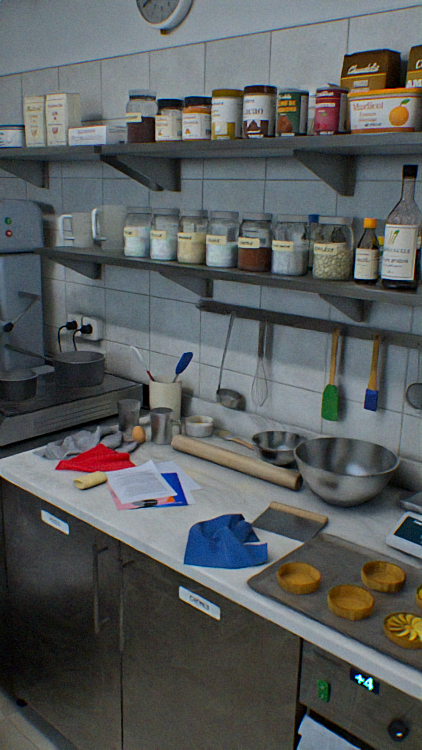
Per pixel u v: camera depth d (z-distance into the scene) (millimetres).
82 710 1924
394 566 1427
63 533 1829
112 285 2578
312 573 1414
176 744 1650
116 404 2366
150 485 1837
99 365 2398
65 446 2080
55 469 1934
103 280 2608
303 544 1531
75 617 1862
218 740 1539
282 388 2113
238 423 2234
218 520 1564
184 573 1474
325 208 1900
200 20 2085
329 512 1714
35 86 2683
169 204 2302
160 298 2413
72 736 1989
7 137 2512
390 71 1617
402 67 1684
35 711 2266
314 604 1325
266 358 2135
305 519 1654
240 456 1937
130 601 1675
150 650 1655
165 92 2226
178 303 2356
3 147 2540
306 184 1927
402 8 1660
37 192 2796
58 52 2561
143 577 1622
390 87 1627
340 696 1279
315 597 1348
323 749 1354
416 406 1818
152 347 2487
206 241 1924
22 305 2698
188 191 2234
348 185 1834
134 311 2519
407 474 1847
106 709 1837
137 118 1982
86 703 1903
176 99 1908
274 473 1851
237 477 1910
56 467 1931
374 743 1244
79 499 1754
